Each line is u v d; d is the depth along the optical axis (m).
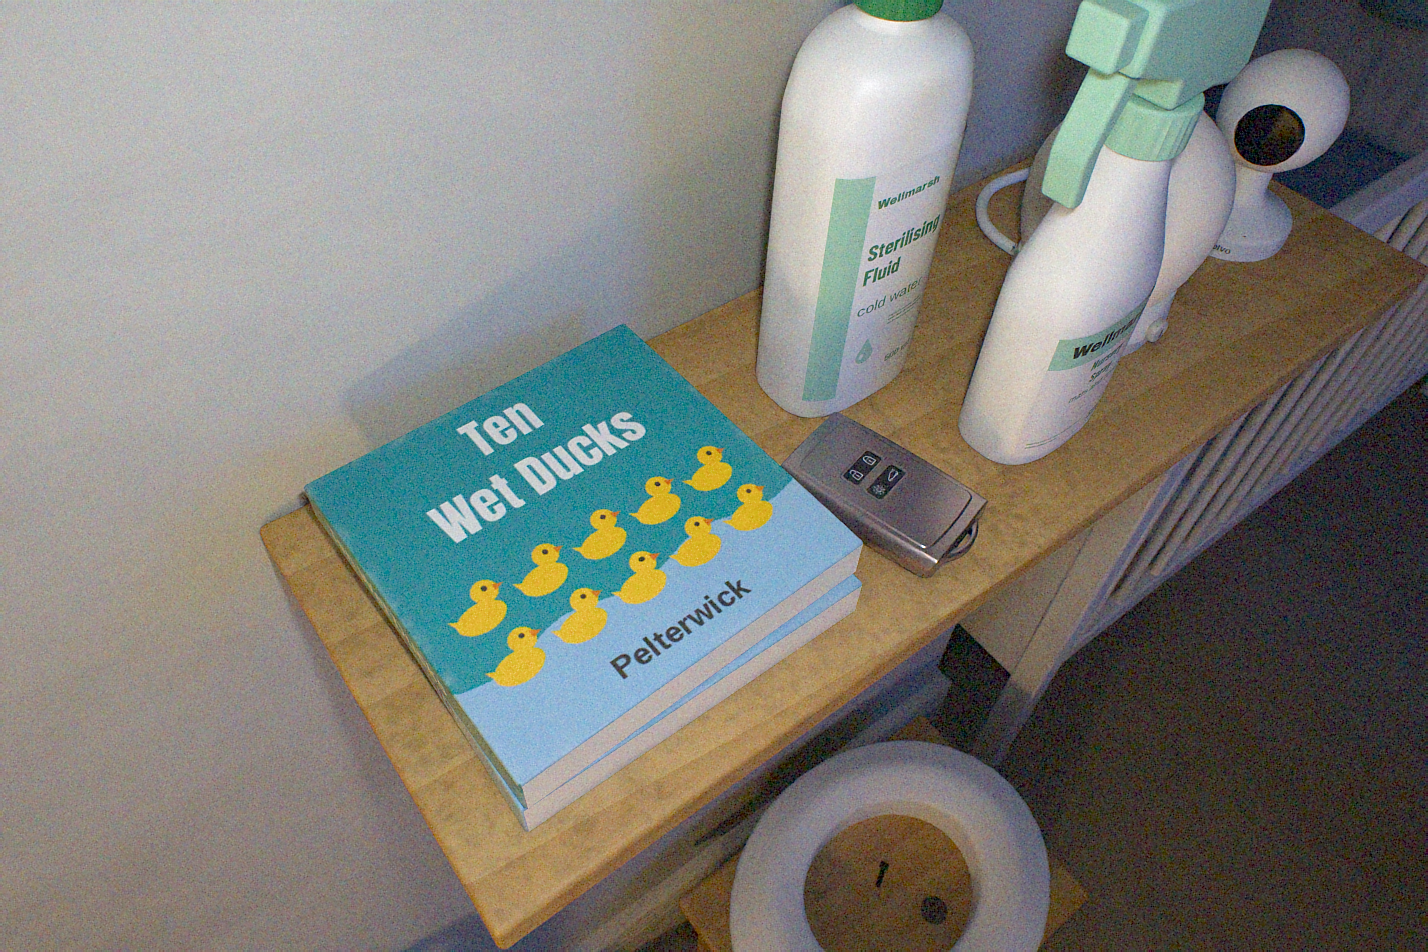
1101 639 1.553
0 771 0.420
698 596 0.356
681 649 0.343
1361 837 1.371
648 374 0.425
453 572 0.359
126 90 0.283
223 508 0.402
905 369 0.489
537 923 0.335
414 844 0.702
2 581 0.361
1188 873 1.332
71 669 0.408
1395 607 1.609
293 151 0.325
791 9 0.417
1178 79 0.322
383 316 0.390
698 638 0.346
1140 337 0.487
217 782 0.517
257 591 0.445
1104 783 1.407
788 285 0.414
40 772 0.435
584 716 0.326
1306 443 1.359
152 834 0.511
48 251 0.298
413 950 0.827
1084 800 1.390
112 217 0.303
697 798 0.354
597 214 0.424
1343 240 0.566
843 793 1.082
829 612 0.384
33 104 0.272
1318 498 1.746
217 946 0.625
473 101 0.353
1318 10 1.769
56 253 0.300
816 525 0.378
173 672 0.445
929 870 1.087
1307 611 1.599
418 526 0.371
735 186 0.466
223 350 0.356
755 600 0.356
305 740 0.541
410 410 0.431
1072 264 0.373
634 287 0.468
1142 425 0.471
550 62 0.362
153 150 0.298
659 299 0.485
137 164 0.298
